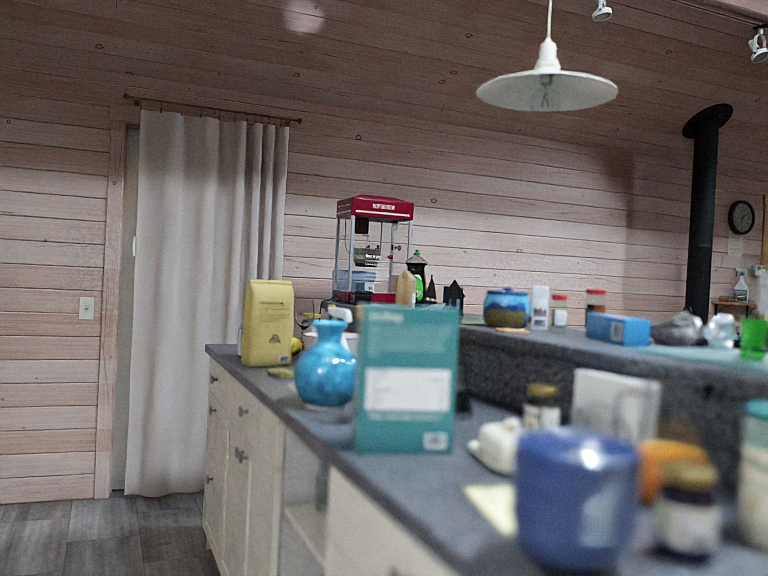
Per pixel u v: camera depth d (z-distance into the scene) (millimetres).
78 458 3453
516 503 780
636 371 1350
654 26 3737
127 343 3618
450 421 1290
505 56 3776
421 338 1275
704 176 4544
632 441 1245
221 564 2470
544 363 1688
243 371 2197
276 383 1997
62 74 3363
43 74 3332
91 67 3403
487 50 3715
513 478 822
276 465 1779
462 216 4288
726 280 5230
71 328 3420
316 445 1379
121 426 3620
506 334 1799
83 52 3313
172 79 3558
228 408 2465
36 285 3350
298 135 3851
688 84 4227
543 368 1691
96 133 3434
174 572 2701
